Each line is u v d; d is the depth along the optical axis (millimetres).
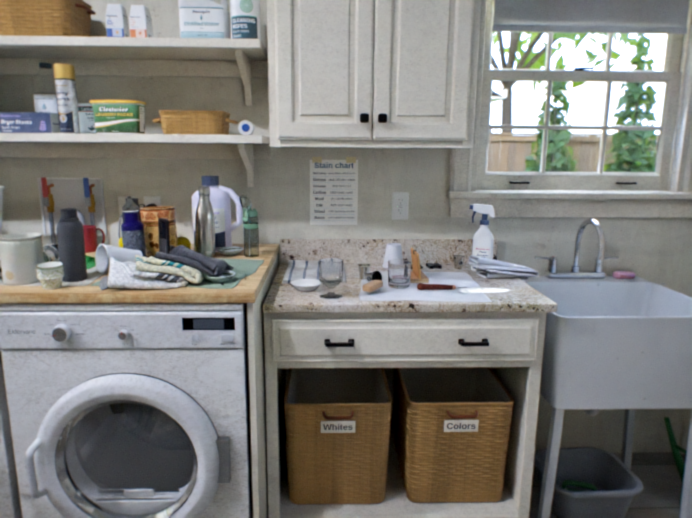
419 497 1954
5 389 1596
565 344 1794
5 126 1923
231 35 1920
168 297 1503
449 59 1851
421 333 1725
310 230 2293
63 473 1584
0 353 1571
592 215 2299
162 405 1529
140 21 1892
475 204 2118
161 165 2220
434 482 1939
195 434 1549
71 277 1605
